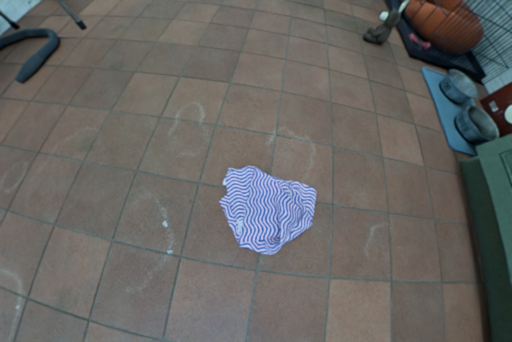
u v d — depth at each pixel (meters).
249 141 0.487
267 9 0.757
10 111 0.450
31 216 0.357
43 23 0.622
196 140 0.474
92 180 0.406
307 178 0.465
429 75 0.709
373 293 0.377
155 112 0.494
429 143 0.560
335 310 0.359
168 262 0.364
